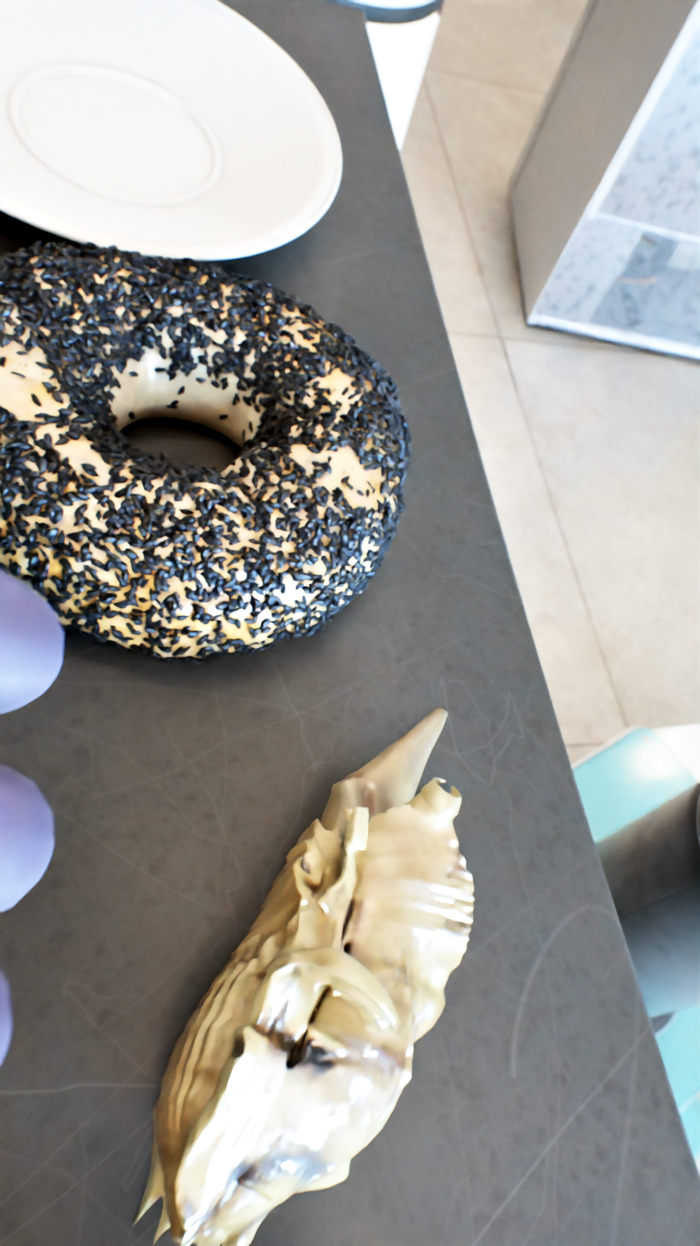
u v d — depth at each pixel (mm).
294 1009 141
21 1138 154
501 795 212
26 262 212
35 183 258
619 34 1595
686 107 1476
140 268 218
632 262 1827
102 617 185
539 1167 174
